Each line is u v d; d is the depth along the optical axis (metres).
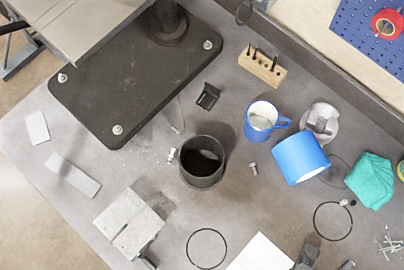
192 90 1.154
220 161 1.074
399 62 0.893
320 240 1.009
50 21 0.765
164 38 1.127
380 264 0.986
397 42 0.855
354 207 1.036
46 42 2.194
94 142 1.105
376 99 1.040
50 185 1.065
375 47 0.914
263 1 1.045
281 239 1.011
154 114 1.113
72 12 0.772
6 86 2.174
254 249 1.003
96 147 1.100
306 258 0.935
